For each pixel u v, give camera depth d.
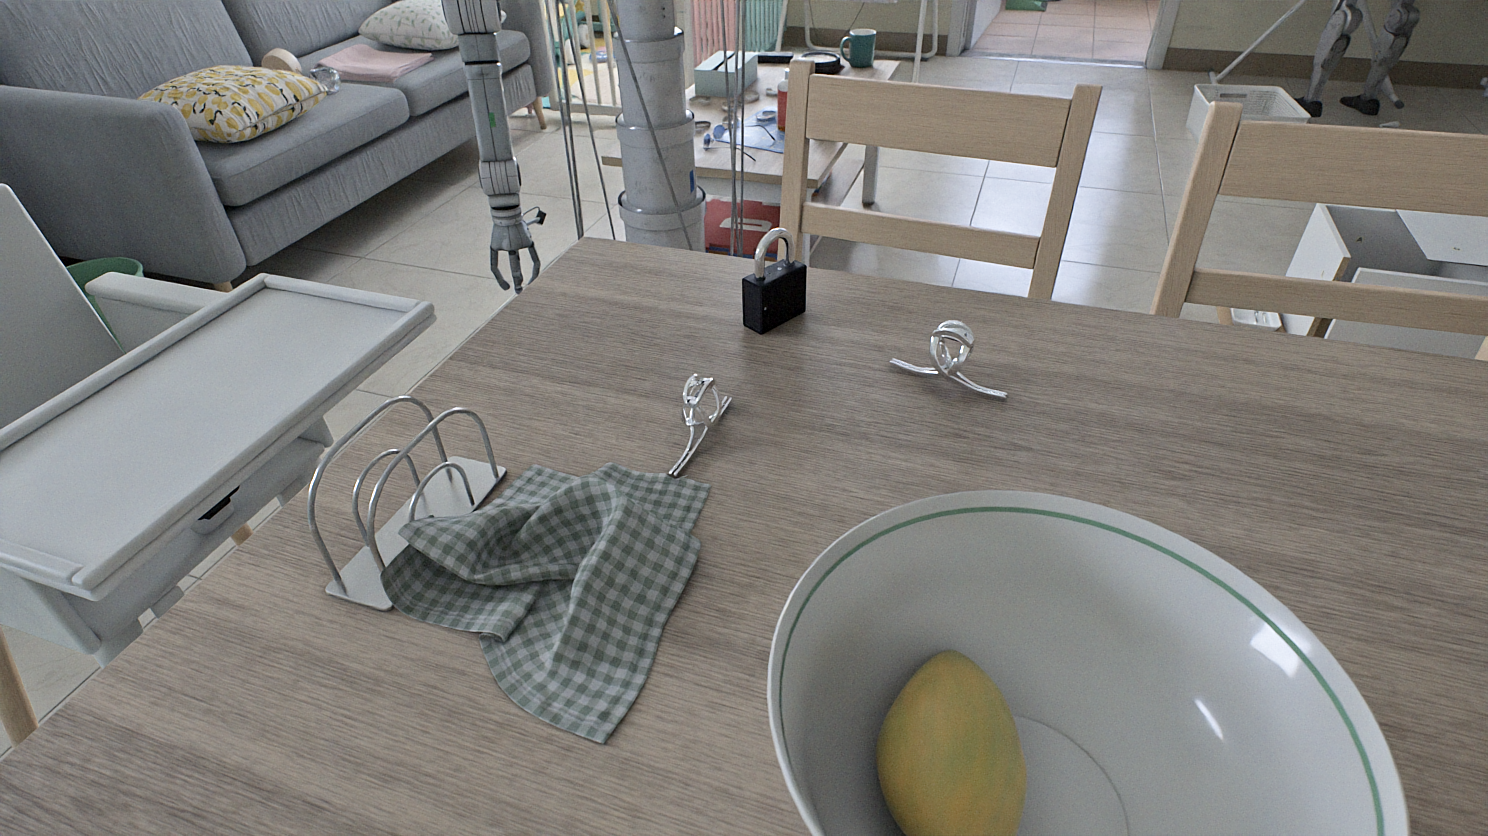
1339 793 0.351
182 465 0.675
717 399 0.664
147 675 0.513
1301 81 3.787
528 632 0.530
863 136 1.145
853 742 0.435
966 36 4.303
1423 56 3.633
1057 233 1.102
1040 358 0.763
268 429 0.691
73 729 0.485
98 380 0.759
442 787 0.451
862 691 0.455
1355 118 3.383
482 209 2.879
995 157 1.089
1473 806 0.429
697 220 1.592
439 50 2.943
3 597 0.744
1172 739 0.432
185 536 0.867
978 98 1.064
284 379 0.770
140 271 1.958
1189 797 0.411
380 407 0.573
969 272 2.432
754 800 0.441
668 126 1.476
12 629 1.476
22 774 0.463
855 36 2.495
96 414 0.734
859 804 0.410
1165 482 0.628
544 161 3.228
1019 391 0.724
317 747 0.472
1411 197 0.934
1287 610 0.394
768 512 0.613
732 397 0.727
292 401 0.742
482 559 0.561
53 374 0.945
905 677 0.469
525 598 0.543
